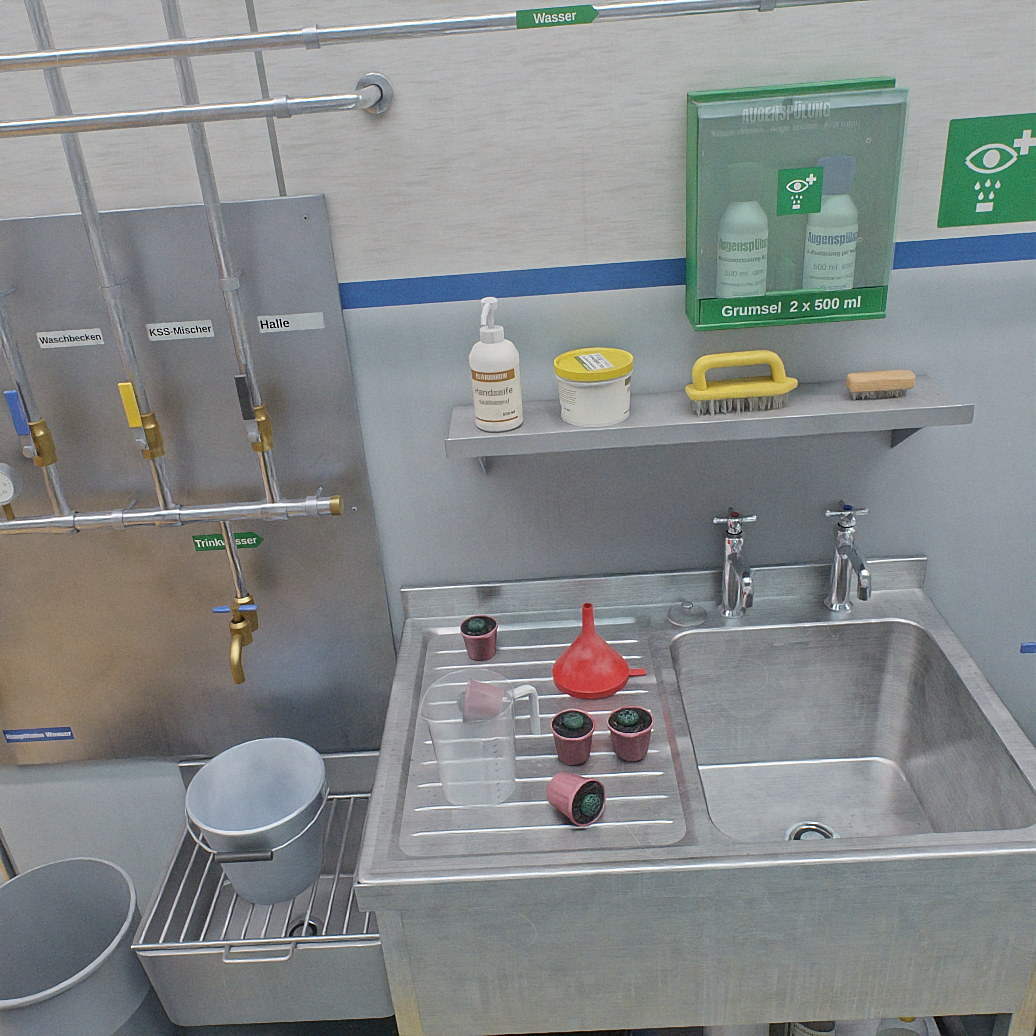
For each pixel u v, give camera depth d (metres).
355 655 1.743
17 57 1.190
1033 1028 1.333
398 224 1.411
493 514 1.627
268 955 1.597
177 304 1.453
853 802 1.623
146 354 1.489
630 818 1.257
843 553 1.559
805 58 1.308
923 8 1.280
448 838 1.249
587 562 1.668
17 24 1.295
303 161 1.372
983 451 1.569
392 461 1.584
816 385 1.499
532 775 1.341
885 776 1.671
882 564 1.648
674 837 1.222
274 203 1.385
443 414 1.545
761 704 1.670
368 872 1.200
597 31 1.295
